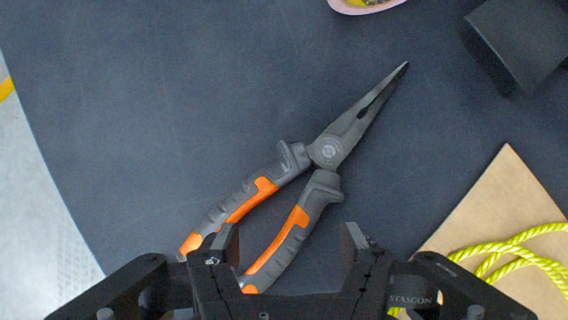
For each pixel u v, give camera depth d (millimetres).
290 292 271
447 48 297
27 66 307
